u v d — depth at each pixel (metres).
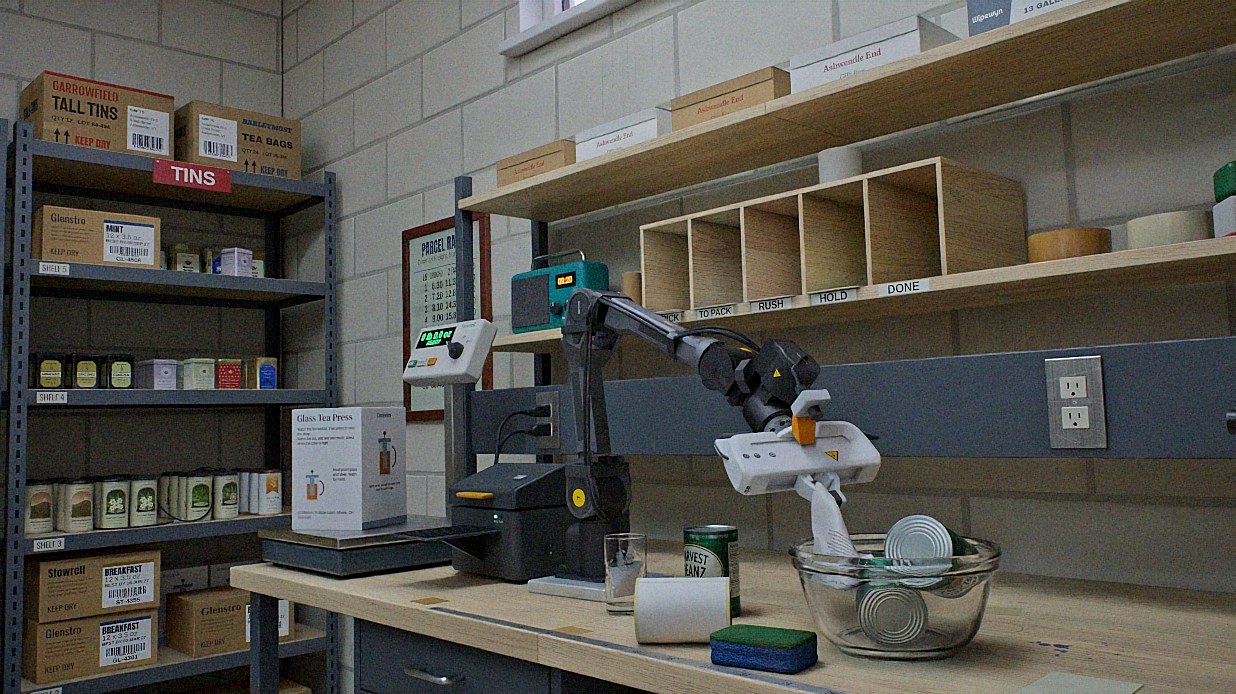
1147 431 1.183
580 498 1.474
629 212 2.228
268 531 1.841
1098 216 1.483
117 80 3.195
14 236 2.551
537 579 1.496
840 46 1.550
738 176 2.000
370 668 1.544
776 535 1.896
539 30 2.410
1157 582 1.406
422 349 2.056
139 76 3.243
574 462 1.489
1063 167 1.525
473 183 2.681
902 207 1.522
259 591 1.767
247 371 3.108
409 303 2.873
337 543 1.648
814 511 1.166
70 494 2.629
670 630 1.098
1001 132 1.599
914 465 1.689
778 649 0.976
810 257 1.547
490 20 2.650
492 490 1.613
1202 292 1.378
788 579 1.540
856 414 1.477
